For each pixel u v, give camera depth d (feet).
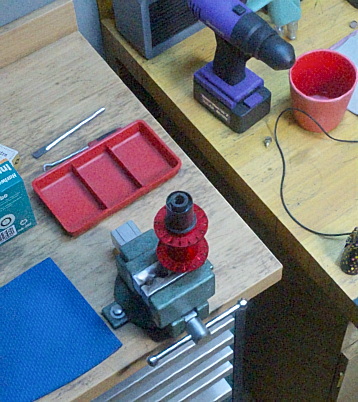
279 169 4.429
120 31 4.962
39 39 4.827
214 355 4.678
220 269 4.044
